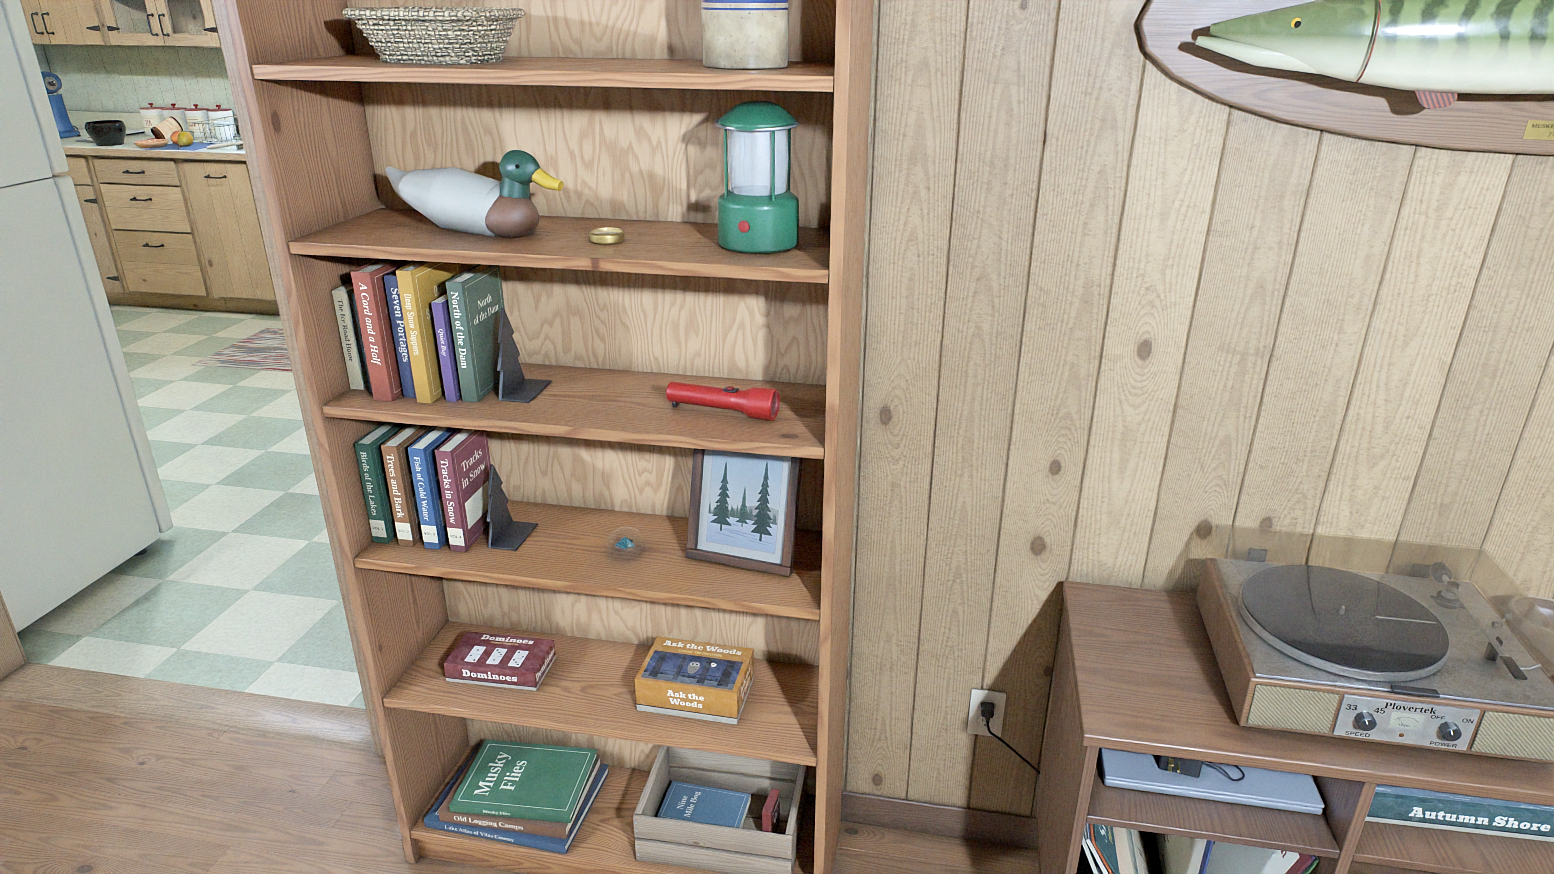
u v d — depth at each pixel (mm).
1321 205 1524
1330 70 1355
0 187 2656
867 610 1989
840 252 1389
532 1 1589
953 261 1667
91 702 2577
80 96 5849
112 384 3045
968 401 1765
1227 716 1505
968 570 1908
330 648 2799
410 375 1687
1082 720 1498
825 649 1678
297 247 1553
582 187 1703
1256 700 1438
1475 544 1700
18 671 2692
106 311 3001
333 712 2545
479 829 2057
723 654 1942
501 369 1683
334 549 2169
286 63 1466
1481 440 1625
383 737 1971
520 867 2085
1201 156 1528
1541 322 1534
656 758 2110
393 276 1614
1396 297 1559
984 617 1945
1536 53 1269
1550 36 1256
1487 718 1381
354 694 2618
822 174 1617
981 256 1654
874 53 1555
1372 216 1517
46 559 2870
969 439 1795
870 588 1967
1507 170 1457
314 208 1610
